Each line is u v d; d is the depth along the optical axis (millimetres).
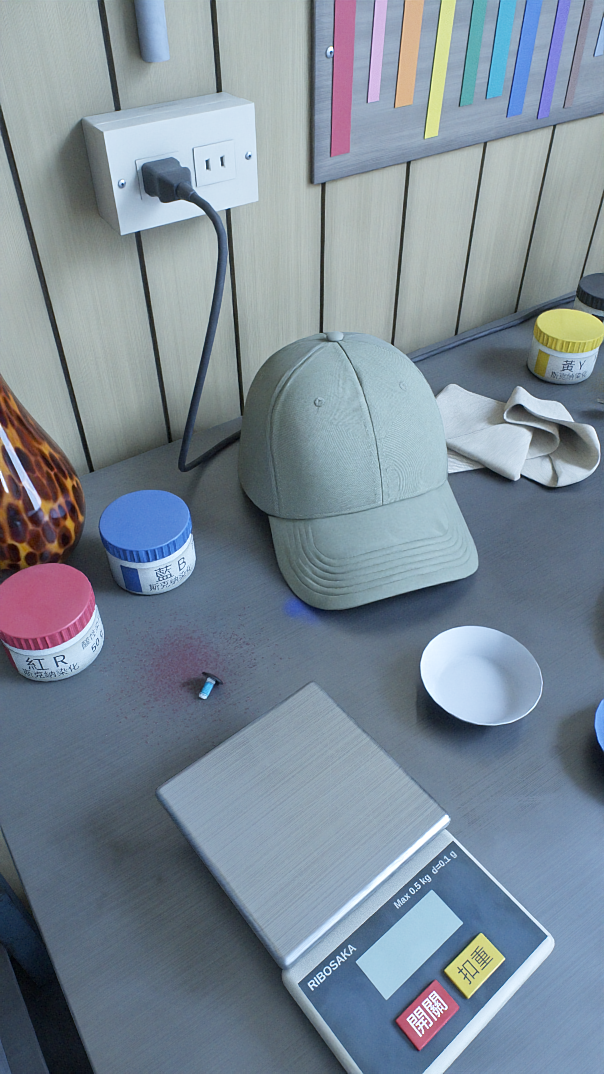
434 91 678
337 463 565
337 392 567
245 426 631
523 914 388
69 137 540
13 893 996
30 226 565
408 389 580
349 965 372
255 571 605
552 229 890
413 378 590
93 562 615
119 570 574
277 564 610
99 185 555
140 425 725
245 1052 370
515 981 367
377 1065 342
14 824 456
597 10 728
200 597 586
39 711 513
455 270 840
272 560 614
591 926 410
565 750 487
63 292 604
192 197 511
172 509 580
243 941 407
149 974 396
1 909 949
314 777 427
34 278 585
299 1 573
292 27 581
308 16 583
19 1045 923
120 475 695
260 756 436
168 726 503
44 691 525
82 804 464
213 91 577
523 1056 368
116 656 546
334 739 444
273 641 554
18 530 537
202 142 551
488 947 375
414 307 838
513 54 704
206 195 577
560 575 598
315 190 679
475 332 877
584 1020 378
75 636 512
